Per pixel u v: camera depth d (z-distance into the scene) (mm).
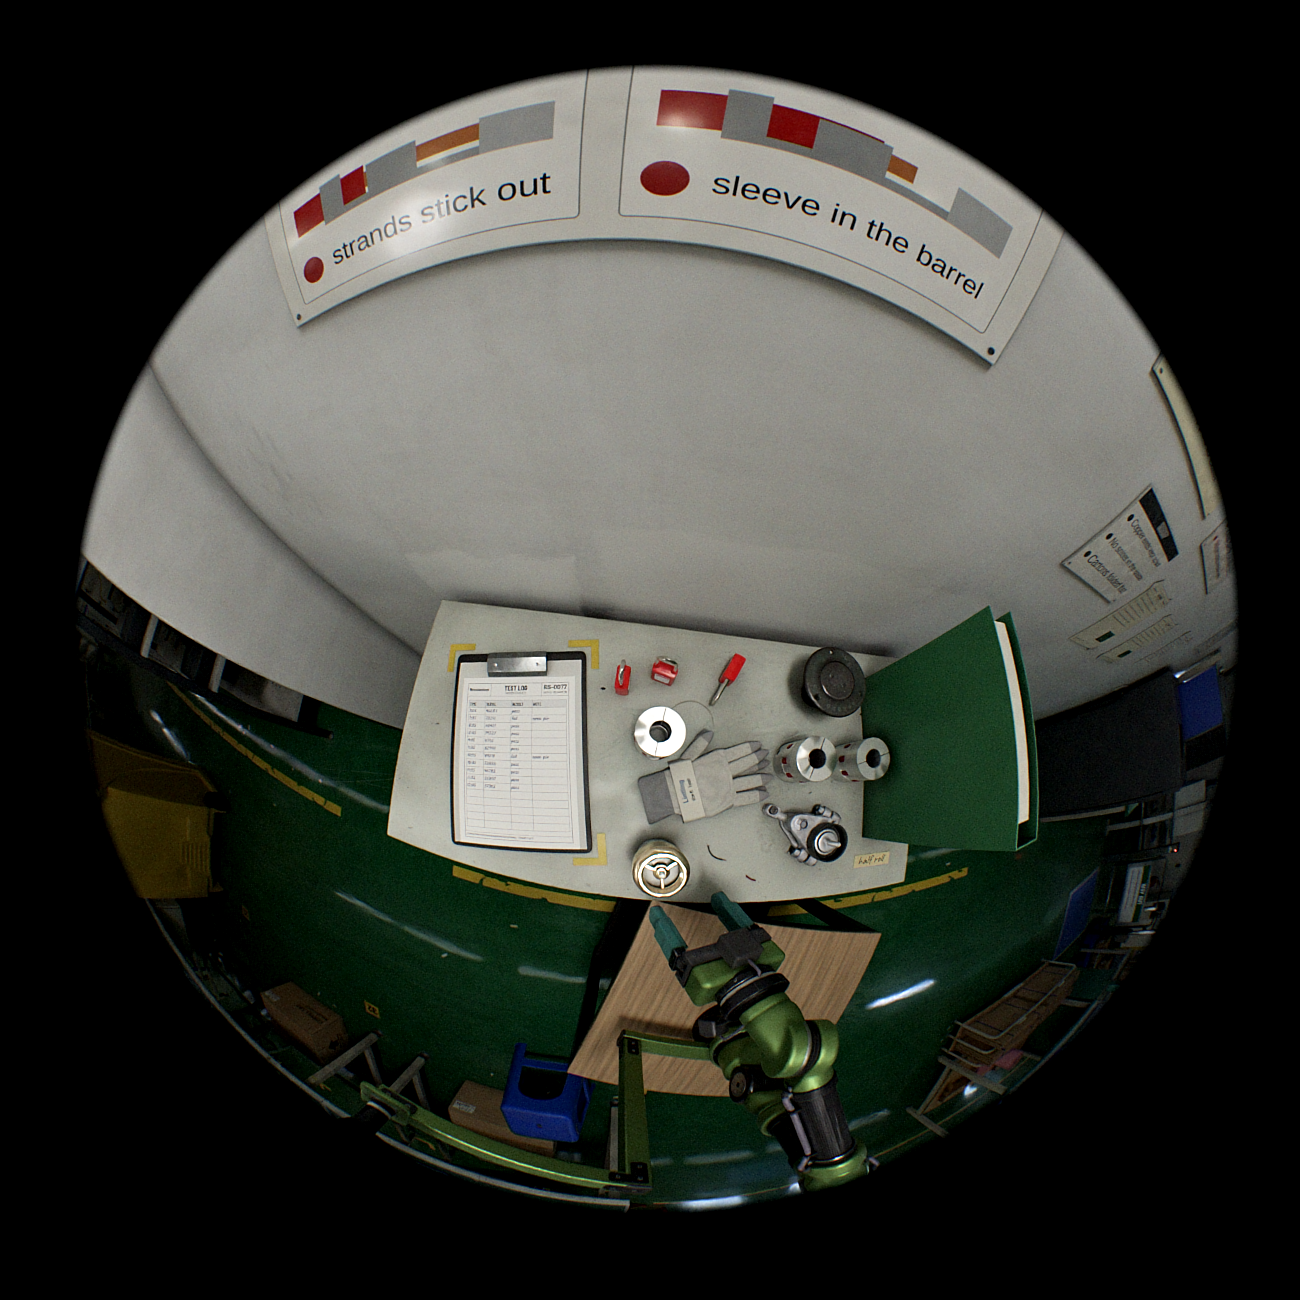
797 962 496
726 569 465
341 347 156
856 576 433
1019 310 72
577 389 241
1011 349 107
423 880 1084
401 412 244
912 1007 842
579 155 55
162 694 987
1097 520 186
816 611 535
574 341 198
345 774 1208
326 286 89
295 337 120
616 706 547
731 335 185
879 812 454
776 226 98
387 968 839
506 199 79
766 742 539
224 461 216
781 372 207
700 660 585
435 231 88
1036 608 388
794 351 187
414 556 496
